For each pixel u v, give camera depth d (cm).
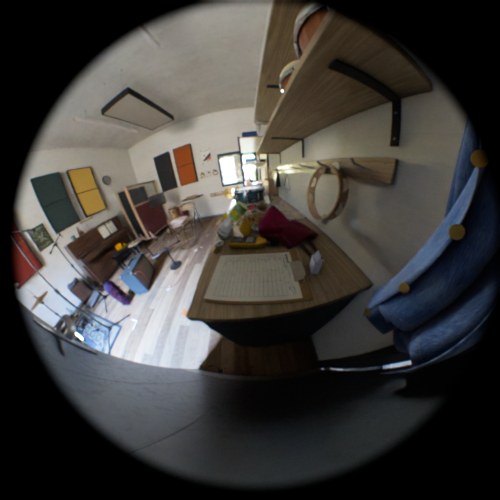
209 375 44.4
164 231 328.9
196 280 147.1
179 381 22.0
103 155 111.9
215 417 7.8
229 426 6.0
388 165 15.1
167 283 141.7
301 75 9.1
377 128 14.0
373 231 26.3
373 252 27.0
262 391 24.4
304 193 72.3
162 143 211.3
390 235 20.4
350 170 28.4
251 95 143.9
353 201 32.9
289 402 14.2
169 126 186.1
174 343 74.8
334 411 6.6
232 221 52.9
